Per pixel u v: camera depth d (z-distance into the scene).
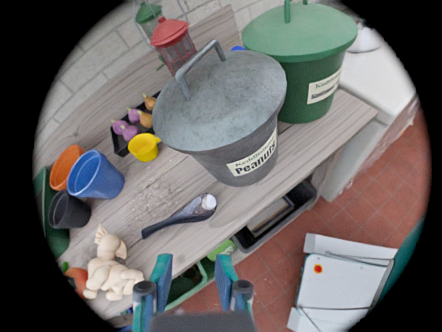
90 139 0.560
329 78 0.285
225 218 0.341
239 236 0.832
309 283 0.757
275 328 0.865
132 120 0.533
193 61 0.194
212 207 0.347
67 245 0.414
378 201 1.007
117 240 0.350
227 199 0.357
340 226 1.015
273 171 0.357
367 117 0.350
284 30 0.240
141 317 0.076
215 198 0.343
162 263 0.129
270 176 0.354
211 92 0.206
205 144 0.198
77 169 0.415
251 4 0.571
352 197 1.067
